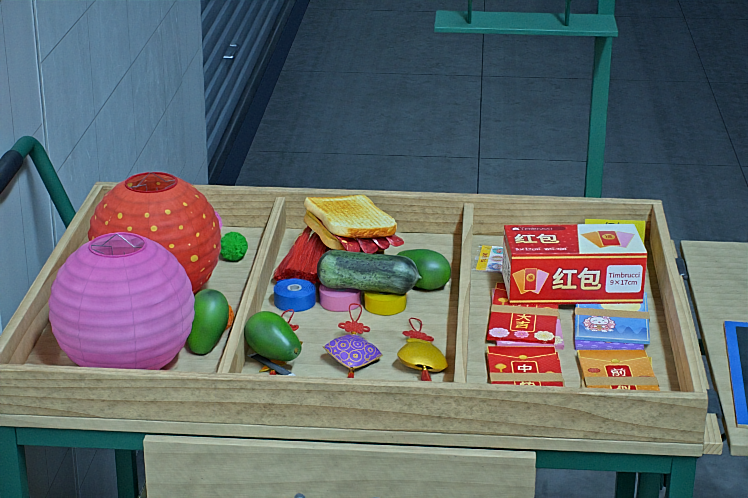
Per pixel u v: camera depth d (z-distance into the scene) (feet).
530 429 6.210
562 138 16.308
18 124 7.752
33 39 7.959
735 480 10.443
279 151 15.940
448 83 17.917
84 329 6.354
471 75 18.183
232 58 15.577
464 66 18.487
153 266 6.427
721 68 18.451
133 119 10.228
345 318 7.157
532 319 7.063
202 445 6.315
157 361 6.503
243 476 6.363
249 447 6.301
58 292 6.440
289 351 6.594
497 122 16.742
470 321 7.134
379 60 18.686
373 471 6.304
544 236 7.259
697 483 10.408
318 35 19.601
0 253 7.534
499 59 18.737
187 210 7.030
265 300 7.322
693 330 7.061
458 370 6.350
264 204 8.026
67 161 8.625
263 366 6.744
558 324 7.054
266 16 18.534
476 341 6.958
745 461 10.657
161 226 6.950
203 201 7.162
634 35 19.646
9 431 6.425
